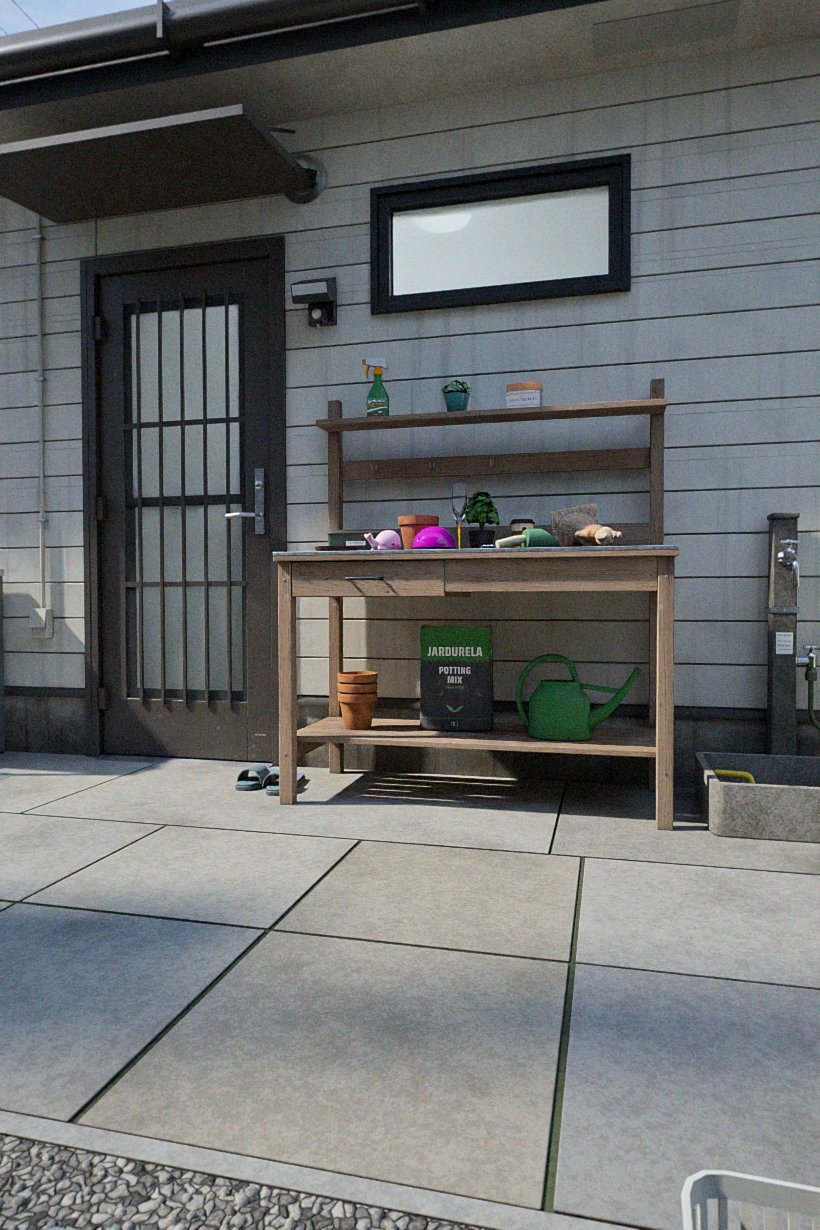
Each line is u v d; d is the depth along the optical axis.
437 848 2.095
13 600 3.405
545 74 2.772
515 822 2.332
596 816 2.395
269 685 3.135
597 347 2.785
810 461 2.626
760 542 2.670
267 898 1.747
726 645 2.704
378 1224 0.842
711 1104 1.033
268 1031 1.211
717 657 2.712
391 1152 0.946
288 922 1.619
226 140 2.617
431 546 2.447
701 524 2.714
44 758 3.282
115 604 3.297
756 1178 0.579
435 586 2.398
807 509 2.632
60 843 2.144
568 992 1.338
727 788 2.177
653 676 2.693
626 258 2.742
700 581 2.719
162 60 2.804
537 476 2.847
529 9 2.489
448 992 1.330
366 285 2.986
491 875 1.890
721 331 2.684
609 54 2.665
